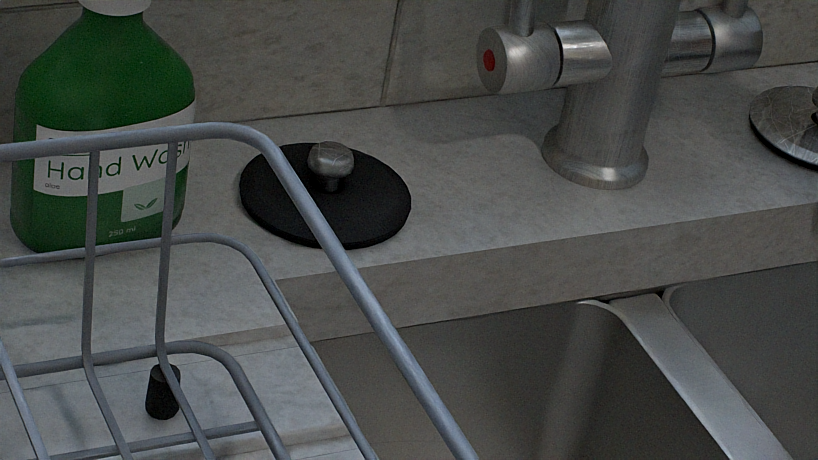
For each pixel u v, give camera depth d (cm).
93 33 78.0
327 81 94.4
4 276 81.2
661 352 90.9
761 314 99.7
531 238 89.6
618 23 89.2
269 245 86.0
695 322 97.8
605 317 93.4
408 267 86.9
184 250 84.7
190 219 86.6
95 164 69.1
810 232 97.4
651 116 100.4
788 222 96.2
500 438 96.7
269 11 90.4
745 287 97.9
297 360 79.8
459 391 93.4
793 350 102.7
